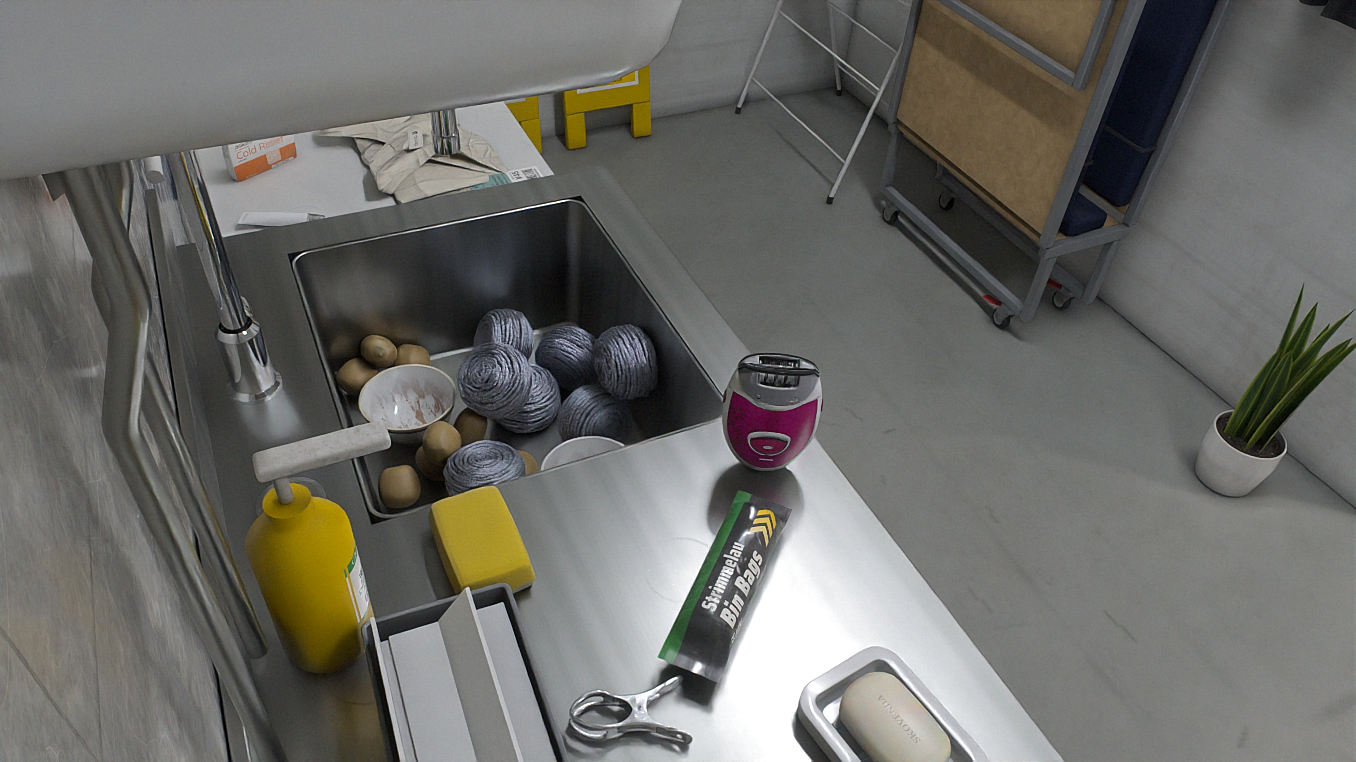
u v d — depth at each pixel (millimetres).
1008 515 2065
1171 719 1740
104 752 376
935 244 2787
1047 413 2301
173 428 539
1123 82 2203
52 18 221
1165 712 1749
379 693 710
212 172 1465
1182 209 2338
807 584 861
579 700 749
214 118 254
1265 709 1765
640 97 3056
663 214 2819
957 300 2601
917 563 1959
